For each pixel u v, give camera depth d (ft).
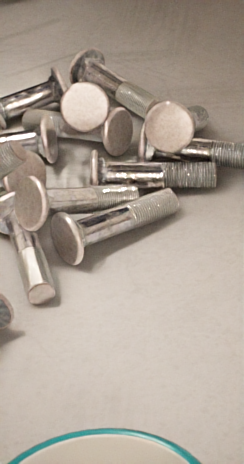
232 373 1.941
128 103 2.629
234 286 2.123
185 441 1.829
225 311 2.070
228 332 2.024
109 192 2.285
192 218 2.306
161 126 2.349
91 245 2.268
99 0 3.157
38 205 2.170
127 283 2.162
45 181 2.348
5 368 2.008
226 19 2.989
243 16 2.992
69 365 1.998
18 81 2.835
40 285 2.106
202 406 1.887
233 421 1.853
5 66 2.905
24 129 2.613
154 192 2.298
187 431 1.846
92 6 3.131
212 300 2.098
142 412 1.890
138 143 2.551
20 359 2.023
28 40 3.007
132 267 2.199
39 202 2.168
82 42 2.967
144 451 1.401
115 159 2.508
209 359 1.974
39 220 2.173
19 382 1.977
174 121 2.340
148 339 2.031
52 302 2.140
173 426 1.858
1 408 1.931
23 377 1.986
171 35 2.948
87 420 1.888
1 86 2.823
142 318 2.078
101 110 2.453
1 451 1.852
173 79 2.765
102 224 2.217
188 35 2.939
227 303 2.087
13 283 2.197
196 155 2.406
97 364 1.993
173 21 3.010
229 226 2.272
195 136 2.550
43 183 2.344
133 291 2.141
